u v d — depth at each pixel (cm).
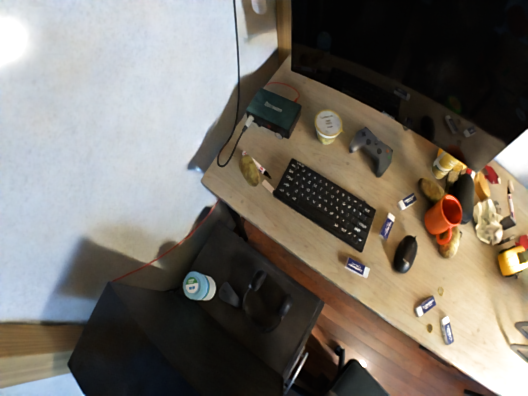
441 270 53.5
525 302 44.8
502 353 41.5
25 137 26.3
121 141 47.5
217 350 52.5
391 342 108.6
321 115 67.5
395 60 40.5
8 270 28.7
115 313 35.9
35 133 27.9
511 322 43.9
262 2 45.5
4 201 25.5
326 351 111.7
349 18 39.7
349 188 65.1
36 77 24.7
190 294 67.1
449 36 29.5
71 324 48.7
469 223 56.8
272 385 54.7
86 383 30.9
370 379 68.6
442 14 27.8
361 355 108.5
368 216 59.6
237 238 87.7
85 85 33.8
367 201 63.2
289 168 67.2
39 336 35.3
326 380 76.1
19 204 28.4
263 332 71.9
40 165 30.6
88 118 37.2
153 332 36.9
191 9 48.1
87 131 38.1
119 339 34.1
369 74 47.3
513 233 53.0
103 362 32.5
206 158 85.0
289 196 63.4
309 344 114.1
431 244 56.6
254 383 48.7
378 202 62.8
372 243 58.9
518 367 38.9
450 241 51.8
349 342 112.0
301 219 63.3
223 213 120.6
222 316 77.8
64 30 25.8
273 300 78.5
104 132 42.2
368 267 56.8
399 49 38.1
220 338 62.3
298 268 129.6
